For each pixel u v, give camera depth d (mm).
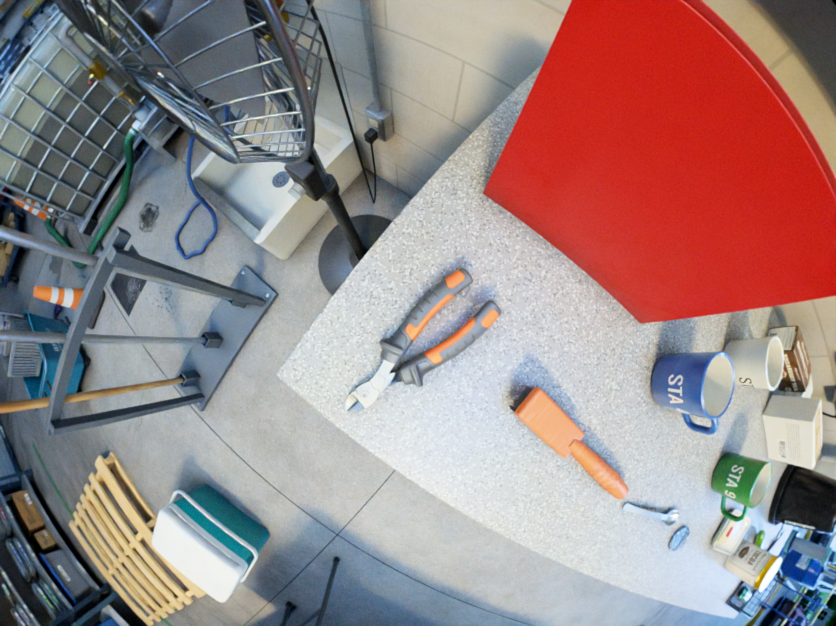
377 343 329
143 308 1235
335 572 1038
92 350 1205
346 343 329
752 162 89
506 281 337
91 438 1147
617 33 95
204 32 127
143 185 1306
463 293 336
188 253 1265
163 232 1276
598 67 123
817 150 52
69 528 1036
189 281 710
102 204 1271
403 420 322
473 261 339
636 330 334
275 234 1058
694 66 77
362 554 1137
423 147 878
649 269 245
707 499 307
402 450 318
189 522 854
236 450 1178
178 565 770
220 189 1223
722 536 284
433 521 1160
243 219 1021
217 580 772
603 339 332
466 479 315
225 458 1173
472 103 583
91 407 1169
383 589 1115
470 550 1144
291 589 1102
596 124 163
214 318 1206
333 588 1110
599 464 282
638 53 97
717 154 107
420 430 321
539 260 340
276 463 1177
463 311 334
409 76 612
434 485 314
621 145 162
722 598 270
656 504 309
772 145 69
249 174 1259
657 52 88
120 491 1013
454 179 349
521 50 383
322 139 1187
